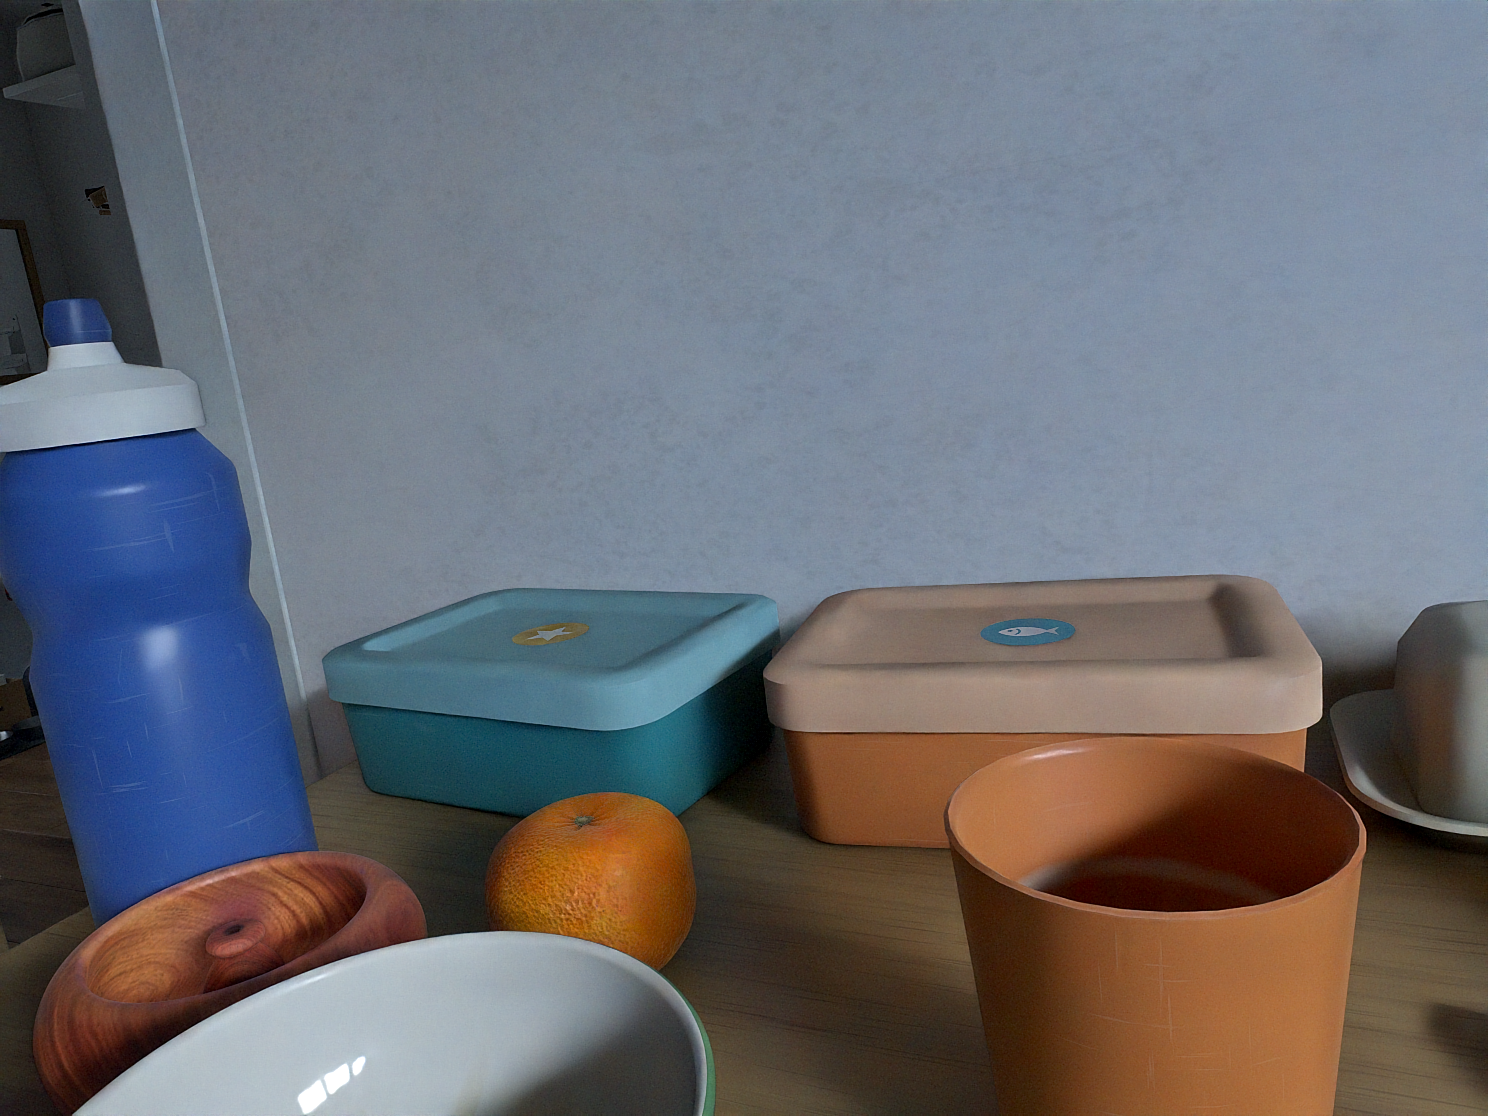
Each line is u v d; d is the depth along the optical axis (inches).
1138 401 17.83
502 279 22.36
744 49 19.14
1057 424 18.45
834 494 20.45
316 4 22.64
